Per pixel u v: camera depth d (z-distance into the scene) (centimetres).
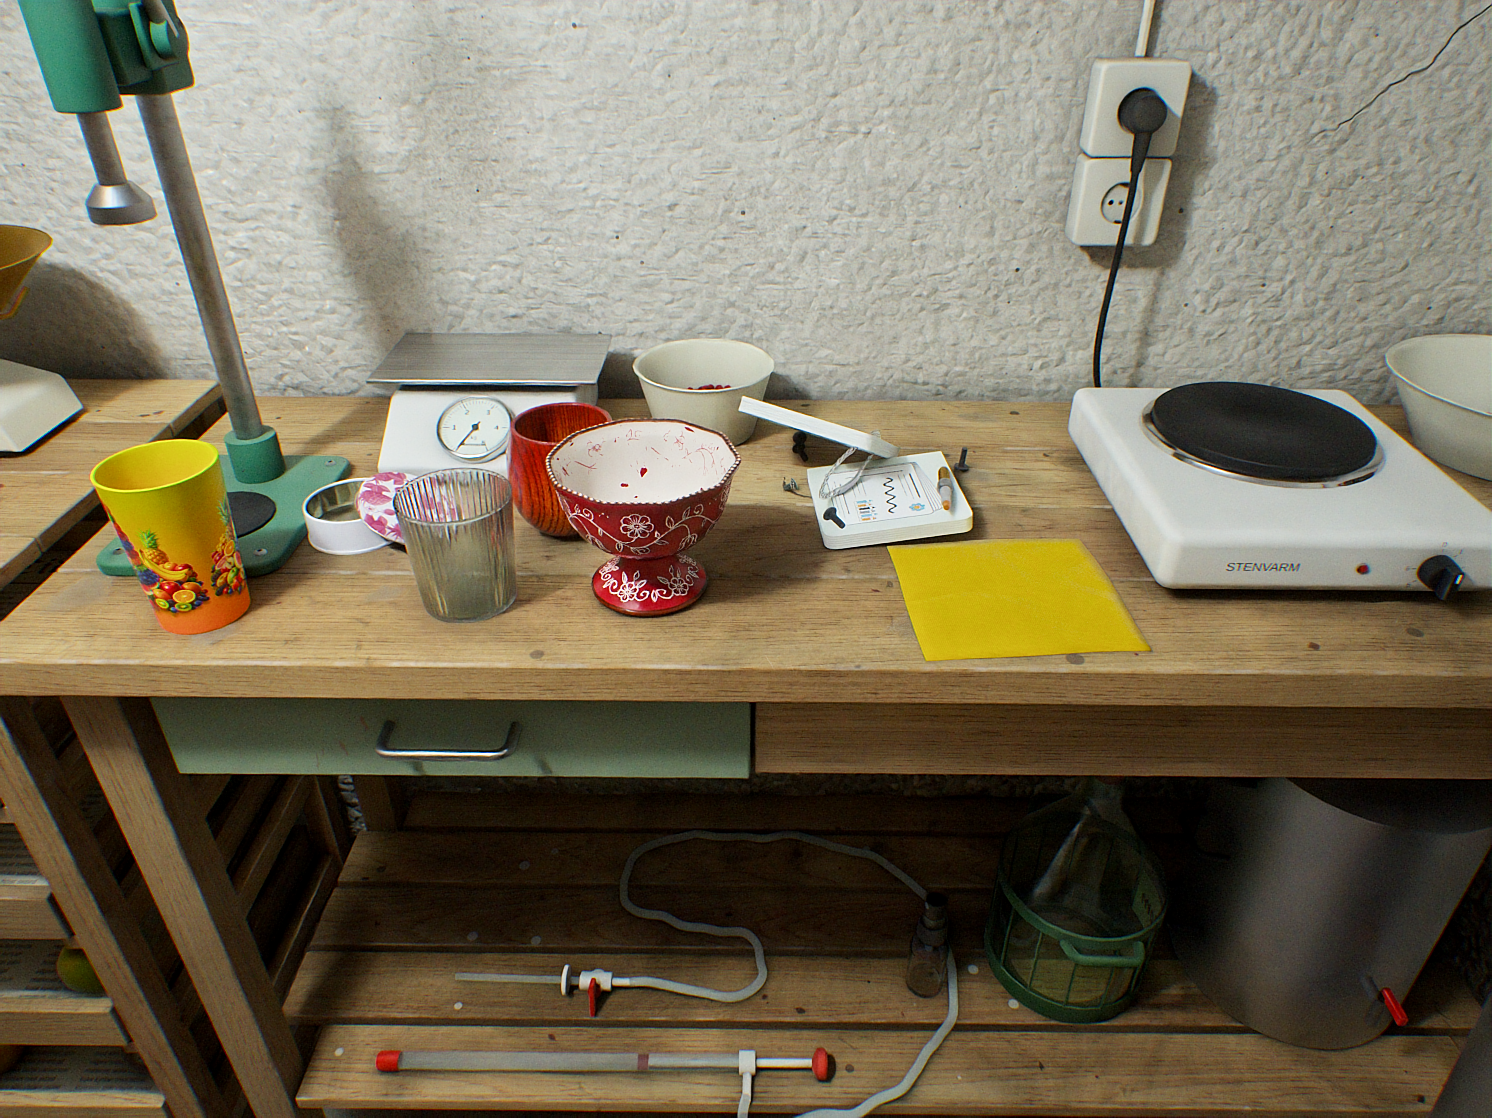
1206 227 104.4
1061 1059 114.2
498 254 106.3
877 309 109.2
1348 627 77.2
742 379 107.5
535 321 110.4
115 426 101.7
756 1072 112.8
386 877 135.4
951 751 82.5
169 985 111.2
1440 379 108.0
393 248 106.3
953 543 87.1
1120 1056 114.5
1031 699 74.2
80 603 79.1
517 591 80.8
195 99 98.7
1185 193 102.7
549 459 75.3
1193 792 147.2
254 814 130.4
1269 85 97.3
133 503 68.8
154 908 117.4
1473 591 81.4
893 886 134.7
